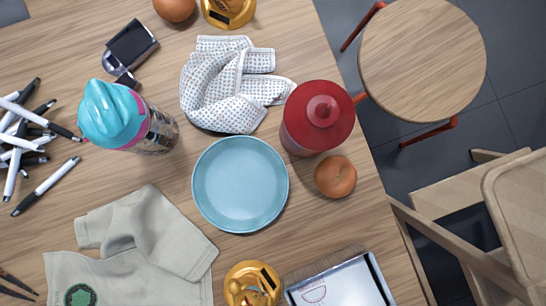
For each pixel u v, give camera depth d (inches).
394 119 53.18
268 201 23.43
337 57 53.57
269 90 23.30
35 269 23.42
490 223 52.53
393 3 35.86
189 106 22.22
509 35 53.75
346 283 22.28
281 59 24.03
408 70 35.57
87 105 15.67
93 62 24.01
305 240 23.52
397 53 35.64
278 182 23.36
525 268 22.46
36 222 23.55
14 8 53.84
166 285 22.91
